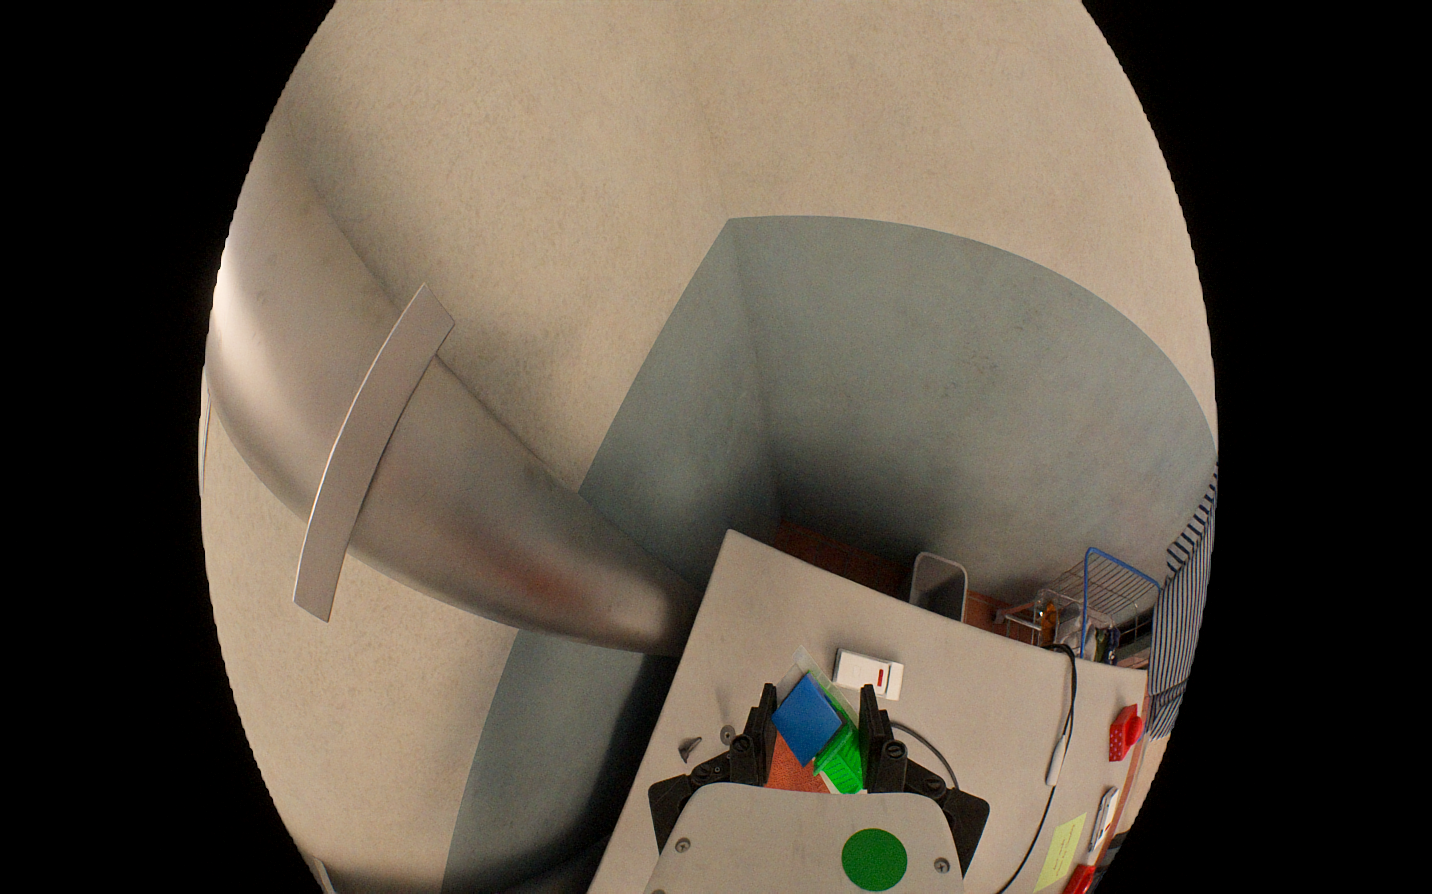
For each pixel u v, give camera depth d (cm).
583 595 19.5
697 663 31.4
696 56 28.5
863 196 33.8
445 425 10.5
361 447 6.4
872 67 21.2
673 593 33.7
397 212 10.4
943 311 38.3
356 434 6.2
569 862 31.5
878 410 62.4
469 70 10.6
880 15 16.1
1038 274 23.6
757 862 5.6
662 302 37.0
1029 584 70.7
